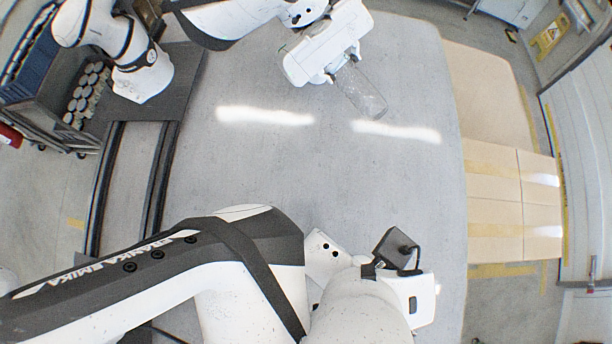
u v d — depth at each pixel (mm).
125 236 594
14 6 476
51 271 1259
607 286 742
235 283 154
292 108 691
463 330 1224
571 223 1235
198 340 532
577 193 1204
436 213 619
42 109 753
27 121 956
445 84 726
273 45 751
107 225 600
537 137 1572
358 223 613
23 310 55
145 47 528
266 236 168
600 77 858
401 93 710
